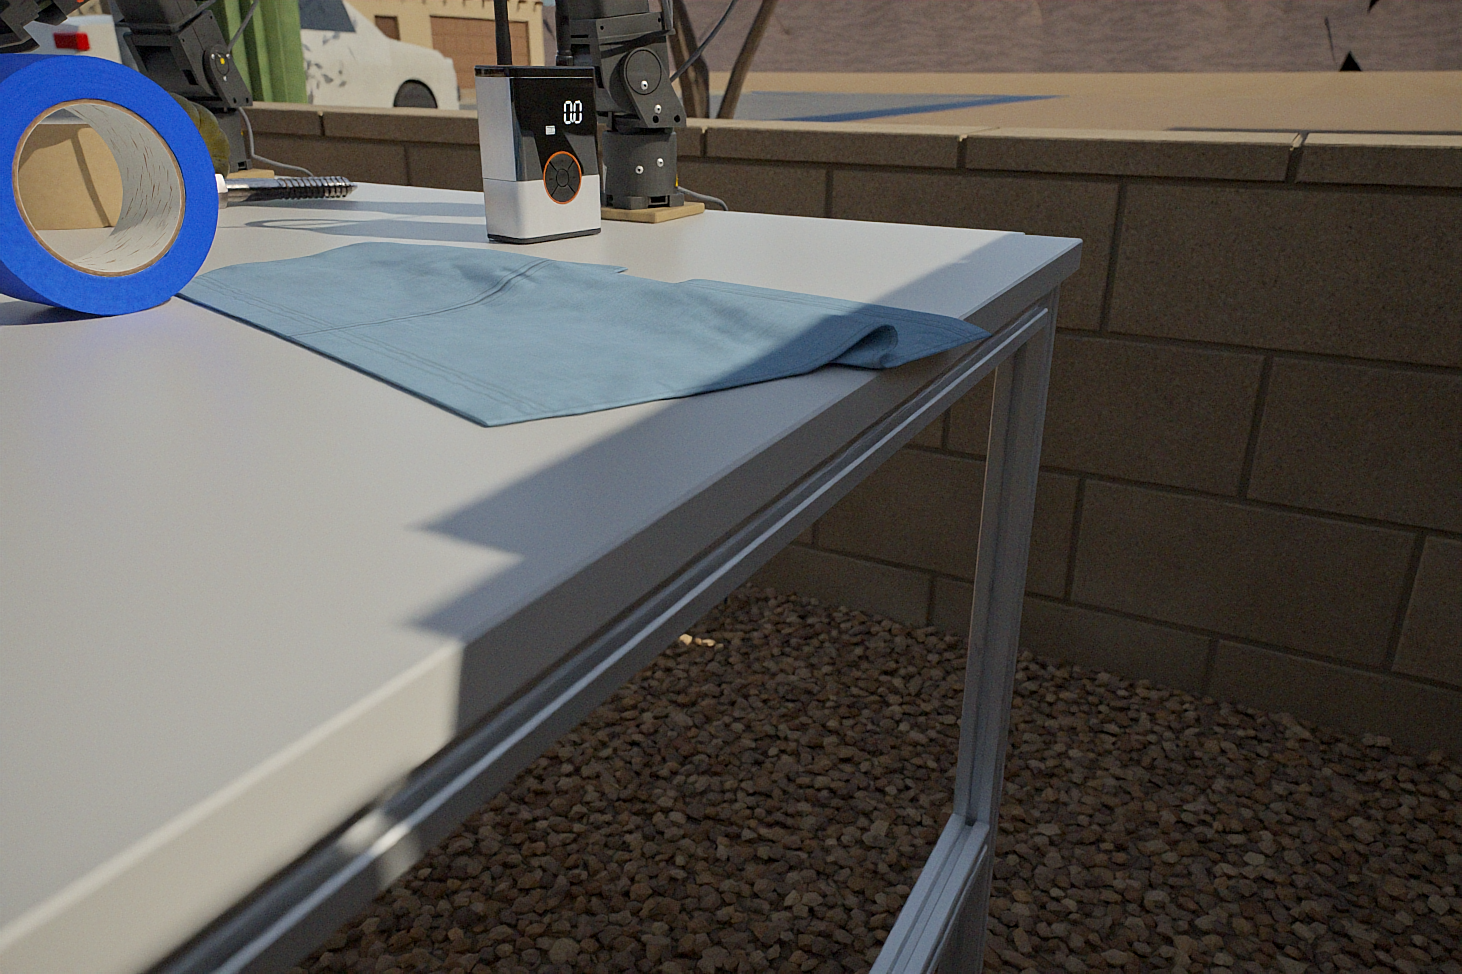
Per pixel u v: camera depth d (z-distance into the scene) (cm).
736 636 168.4
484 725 26.6
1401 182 124.8
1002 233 81.9
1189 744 143.2
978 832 93.4
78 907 16.7
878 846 124.4
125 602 25.3
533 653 26.1
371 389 41.8
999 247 75.6
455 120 184.0
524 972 106.3
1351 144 126.0
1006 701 91.0
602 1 80.5
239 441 36.0
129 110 52.1
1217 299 137.8
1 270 49.1
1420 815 130.2
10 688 21.9
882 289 61.2
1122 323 144.1
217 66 106.4
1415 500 134.7
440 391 40.8
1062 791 133.0
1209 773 137.2
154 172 55.3
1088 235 142.5
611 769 137.2
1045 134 145.6
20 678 22.2
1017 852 123.4
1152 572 152.9
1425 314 128.1
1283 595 145.7
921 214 151.9
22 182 77.1
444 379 42.3
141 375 43.3
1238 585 148.0
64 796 18.7
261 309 53.9
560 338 48.8
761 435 36.9
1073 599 159.7
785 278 64.3
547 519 30.0
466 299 55.2
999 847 123.8
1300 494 140.5
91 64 50.1
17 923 16.0
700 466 34.0
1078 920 113.8
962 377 60.7
